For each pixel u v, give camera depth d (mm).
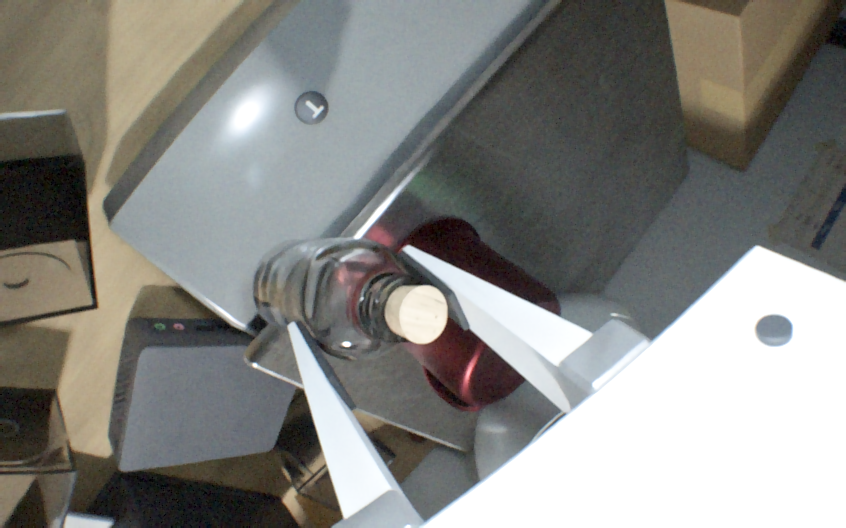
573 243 442
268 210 283
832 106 649
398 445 643
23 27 217
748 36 412
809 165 635
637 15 345
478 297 132
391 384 376
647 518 62
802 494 55
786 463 59
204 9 272
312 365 138
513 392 324
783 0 429
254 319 296
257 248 285
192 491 423
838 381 64
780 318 74
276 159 279
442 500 685
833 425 60
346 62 279
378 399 376
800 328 73
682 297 653
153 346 318
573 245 443
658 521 61
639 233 523
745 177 675
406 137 301
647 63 383
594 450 74
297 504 573
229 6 280
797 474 58
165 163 262
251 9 289
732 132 529
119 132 276
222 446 400
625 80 374
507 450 306
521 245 392
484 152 317
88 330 319
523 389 319
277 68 269
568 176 387
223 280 283
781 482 58
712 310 84
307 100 274
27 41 222
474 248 305
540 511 70
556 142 357
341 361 330
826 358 67
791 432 62
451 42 293
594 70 345
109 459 378
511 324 120
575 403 104
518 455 79
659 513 62
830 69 671
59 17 226
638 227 514
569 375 99
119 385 343
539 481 73
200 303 368
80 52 241
